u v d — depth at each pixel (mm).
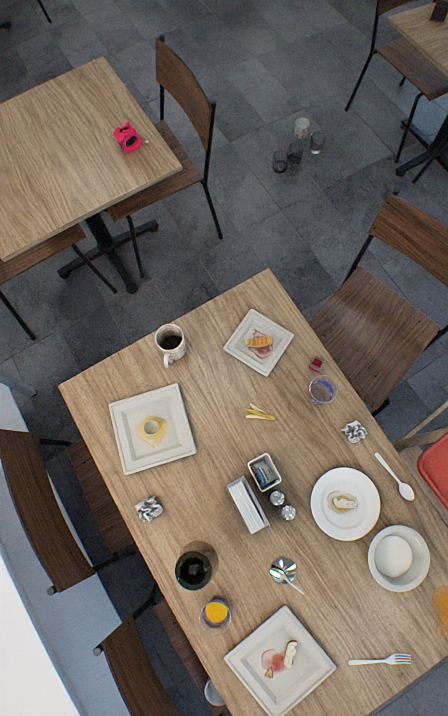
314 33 2750
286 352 1298
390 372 1593
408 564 1120
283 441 1221
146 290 2184
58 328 2126
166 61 1638
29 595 1564
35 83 2626
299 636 1064
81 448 1513
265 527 1155
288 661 1045
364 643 1068
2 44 2760
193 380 1273
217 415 1243
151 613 1754
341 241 2265
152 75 2627
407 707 1635
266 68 2644
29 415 1998
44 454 1946
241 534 1150
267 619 1087
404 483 1177
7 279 1708
